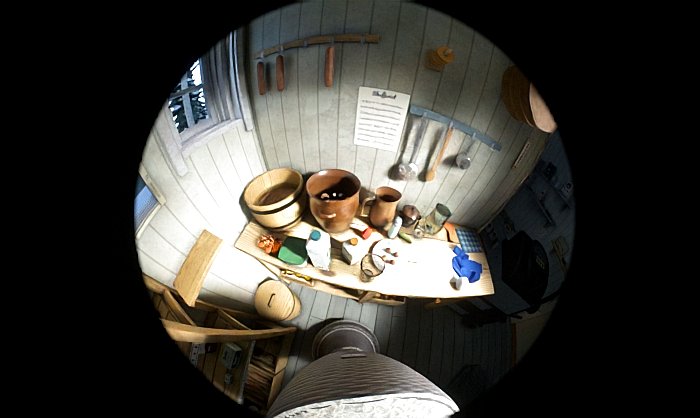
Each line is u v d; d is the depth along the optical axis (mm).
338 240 686
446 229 788
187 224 312
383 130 524
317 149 648
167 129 130
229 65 234
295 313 892
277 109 497
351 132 559
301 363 719
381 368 162
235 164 528
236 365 243
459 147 487
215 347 261
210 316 356
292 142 632
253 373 452
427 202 763
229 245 573
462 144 472
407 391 89
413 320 1051
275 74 363
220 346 284
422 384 104
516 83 130
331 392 95
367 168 685
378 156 625
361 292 1036
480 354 671
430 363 736
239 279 651
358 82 391
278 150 676
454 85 306
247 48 228
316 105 481
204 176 366
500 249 757
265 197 698
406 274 593
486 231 1671
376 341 840
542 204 742
